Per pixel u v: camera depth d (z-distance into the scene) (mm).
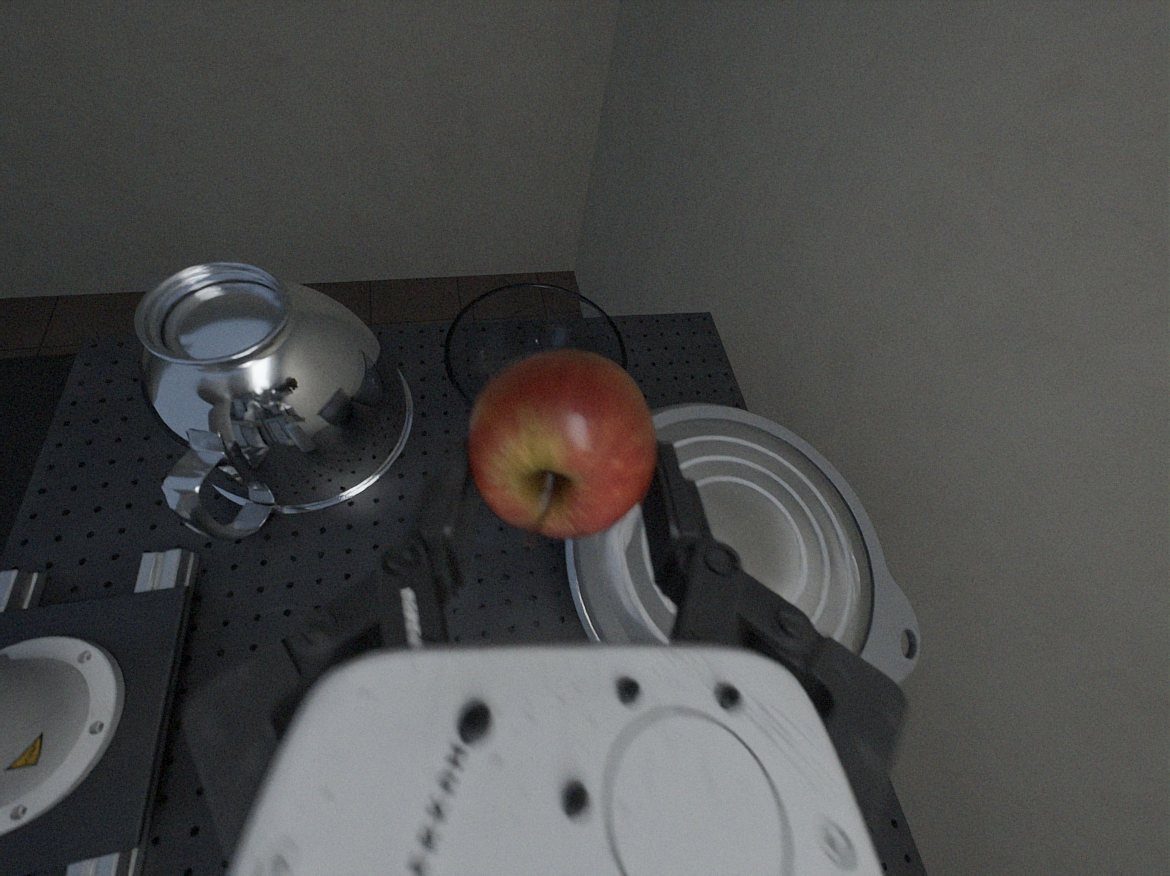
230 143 1081
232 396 339
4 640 344
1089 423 324
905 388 458
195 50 918
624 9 979
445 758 71
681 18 767
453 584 127
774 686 84
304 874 60
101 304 1349
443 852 62
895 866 394
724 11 655
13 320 1285
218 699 90
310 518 452
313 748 72
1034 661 378
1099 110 298
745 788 70
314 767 70
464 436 517
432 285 1572
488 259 1570
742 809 68
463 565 131
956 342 404
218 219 1240
